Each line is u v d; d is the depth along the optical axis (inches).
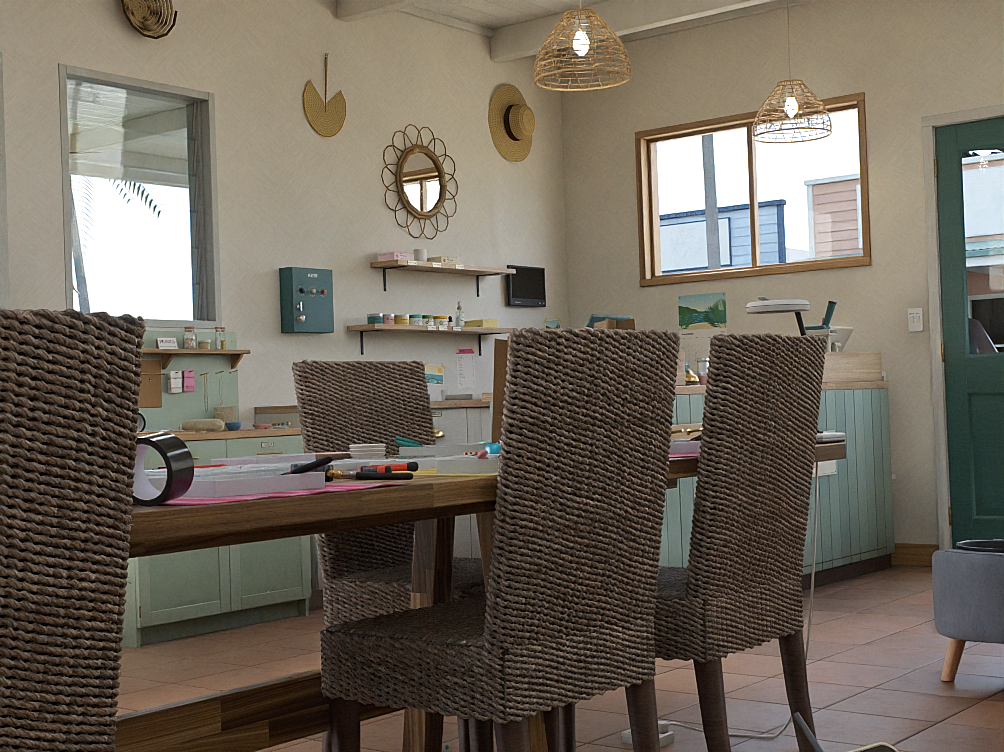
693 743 142.99
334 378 143.06
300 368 139.73
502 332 301.93
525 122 314.06
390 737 150.10
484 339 307.97
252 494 84.48
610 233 325.38
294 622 234.12
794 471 122.74
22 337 63.04
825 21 292.52
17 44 221.60
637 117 320.73
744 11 302.74
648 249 320.44
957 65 275.66
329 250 272.42
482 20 305.82
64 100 227.56
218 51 253.00
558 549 97.05
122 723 94.43
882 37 284.98
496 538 94.64
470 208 306.07
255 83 259.49
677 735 146.58
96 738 69.53
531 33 306.52
